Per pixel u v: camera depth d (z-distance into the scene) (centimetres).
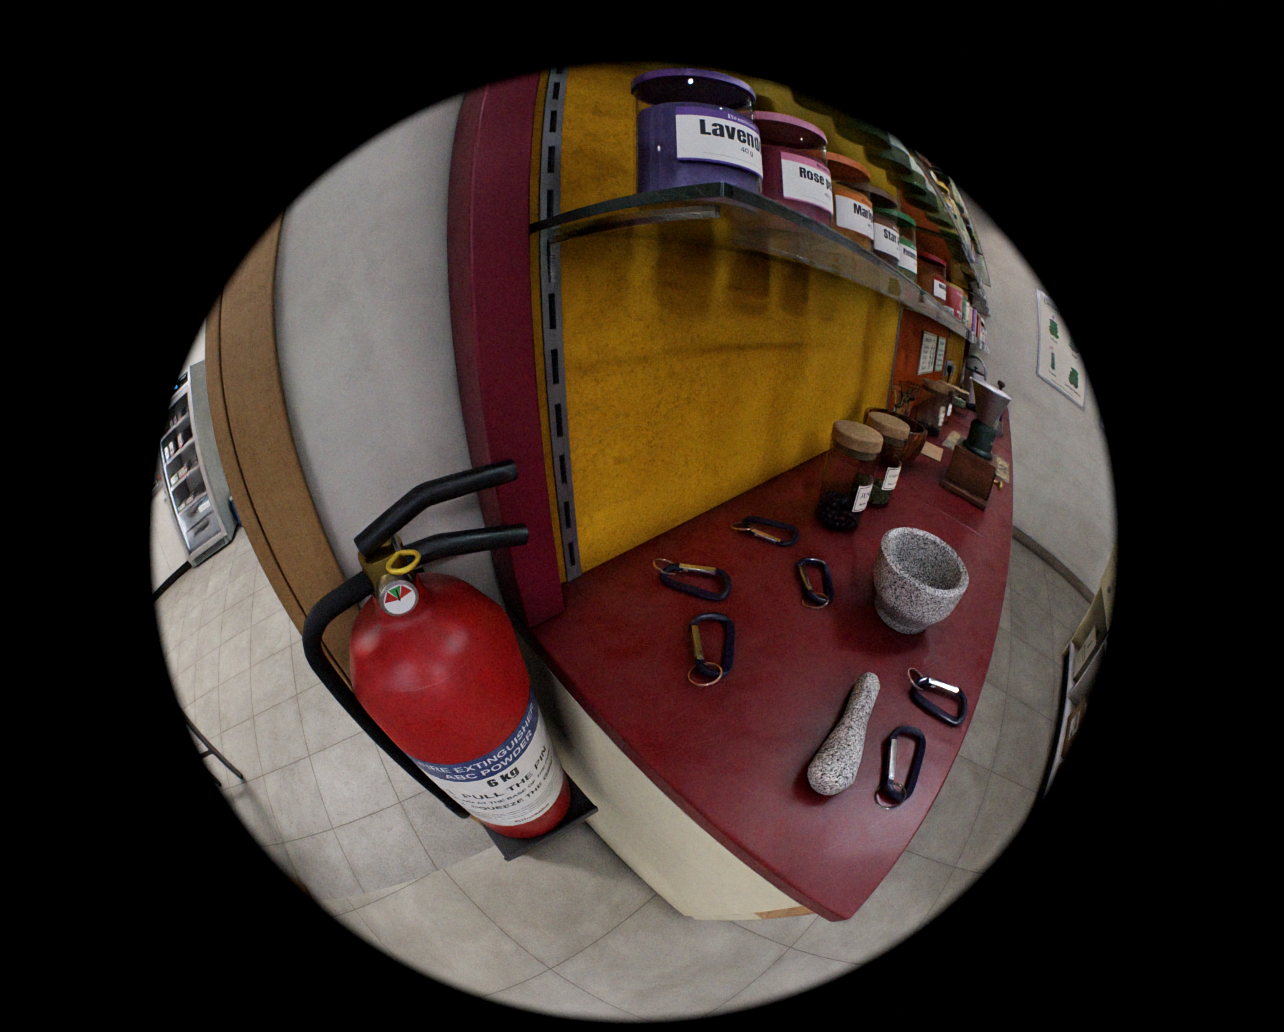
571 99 16.4
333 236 15.6
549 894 76.1
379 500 30.0
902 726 28.2
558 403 34.6
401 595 22.8
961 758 95.0
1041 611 144.8
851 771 23.4
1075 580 152.6
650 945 62.8
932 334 105.2
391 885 66.4
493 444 28.6
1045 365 130.3
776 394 55.8
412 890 67.5
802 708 32.3
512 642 30.0
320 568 27.2
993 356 171.1
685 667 36.7
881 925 51.3
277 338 17.2
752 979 47.2
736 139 13.4
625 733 31.2
